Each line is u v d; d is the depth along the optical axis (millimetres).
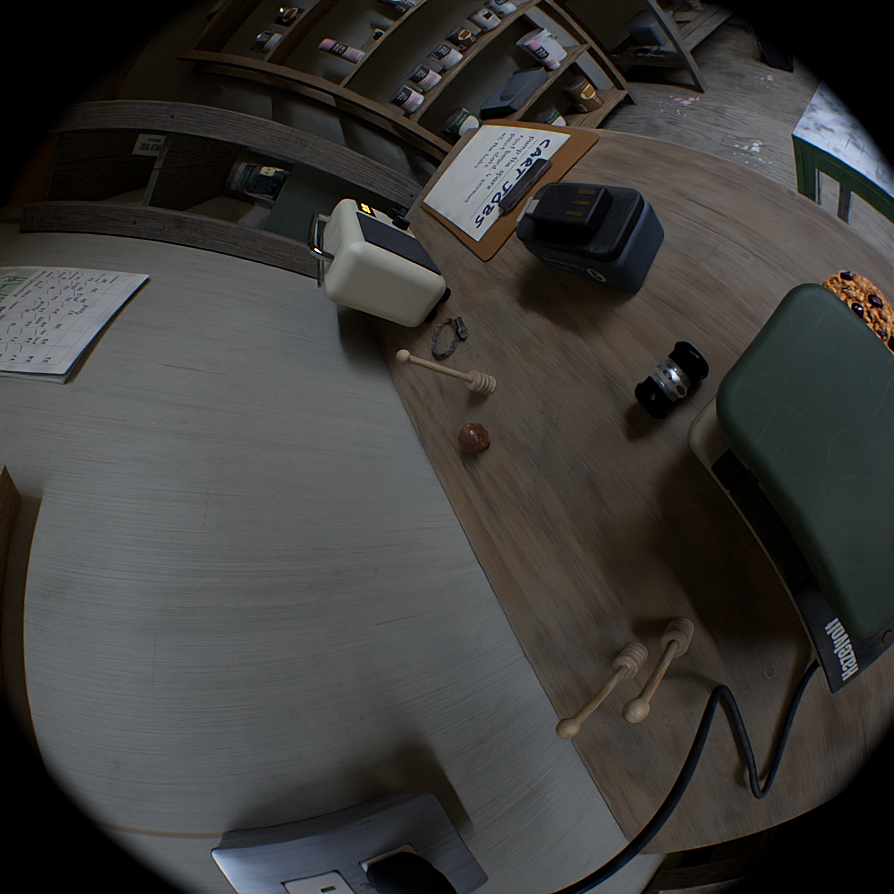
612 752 165
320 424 330
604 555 217
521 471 287
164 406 216
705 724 85
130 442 173
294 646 166
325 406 356
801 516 57
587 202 169
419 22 503
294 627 176
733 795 67
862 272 59
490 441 319
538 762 173
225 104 547
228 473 223
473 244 367
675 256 183
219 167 631
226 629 146
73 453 127
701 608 154
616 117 949
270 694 133
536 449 277
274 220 530
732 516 150
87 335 173
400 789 122
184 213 378
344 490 288
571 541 241
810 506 54
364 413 389
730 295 152
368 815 84
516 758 170
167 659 107
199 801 53
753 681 107
